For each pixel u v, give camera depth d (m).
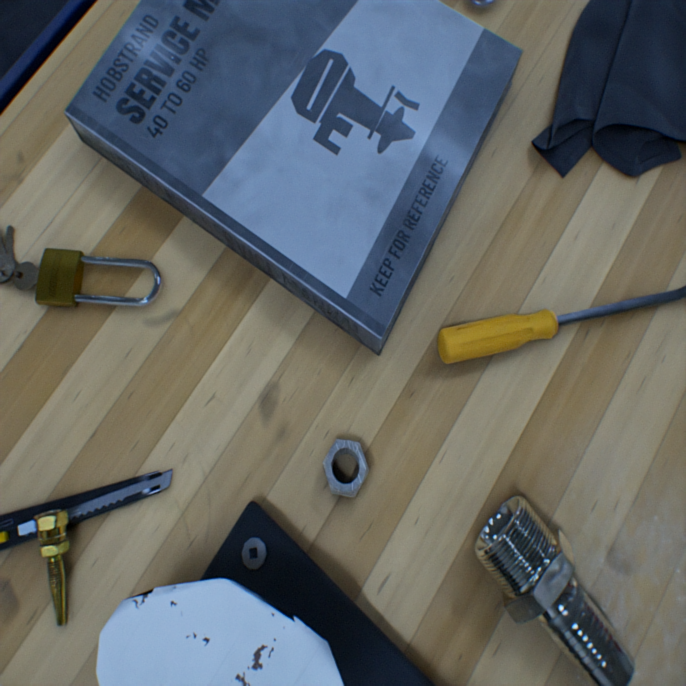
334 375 0.420
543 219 0.446
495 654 0.373
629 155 0.448
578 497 0.395
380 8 0.458
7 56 0.521
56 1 0.535
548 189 0.453
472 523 0.393
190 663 0.306
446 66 0.444
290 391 0.418
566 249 0.440
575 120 0.453
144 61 0.451
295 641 0.292
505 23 0.491
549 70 0.479
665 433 0.405
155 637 0.316
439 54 0.447
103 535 0.396
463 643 0.375
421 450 0.405
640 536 0.388
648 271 0.434
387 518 0.395
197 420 0.414
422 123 0.432
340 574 0.387
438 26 0.453
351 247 0.409
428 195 0.418
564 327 0.425
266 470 0.404
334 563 0.388
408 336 0.426
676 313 0.426
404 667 0.354
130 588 0.387
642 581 0.381
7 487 0.405
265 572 0.369
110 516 0.399
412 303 0.432
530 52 0.484
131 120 0.438
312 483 0.401
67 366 0.426
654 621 0.375
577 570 0.384
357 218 0.415
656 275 0.433
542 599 0.337
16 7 0.535
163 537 0.395
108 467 0.407
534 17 0.492
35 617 0.384
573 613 0.344
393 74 0.443
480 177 0.456
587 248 0.440
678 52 0.466
